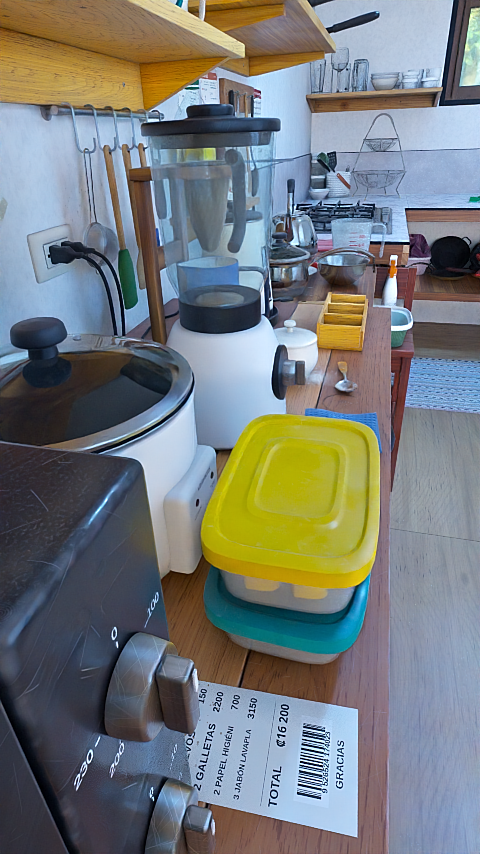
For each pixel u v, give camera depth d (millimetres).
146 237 785
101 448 341
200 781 315
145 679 156
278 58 1634
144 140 1059
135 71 947
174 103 1185
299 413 726
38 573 124
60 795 138
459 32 2851
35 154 738
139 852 200
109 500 150
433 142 3089
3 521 141
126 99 925
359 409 730
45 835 127
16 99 657
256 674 377
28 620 115
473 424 2429
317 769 319
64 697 133
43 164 757
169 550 422
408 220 2727
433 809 1061
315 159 3201
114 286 999
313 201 3097
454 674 1322
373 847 283
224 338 586
